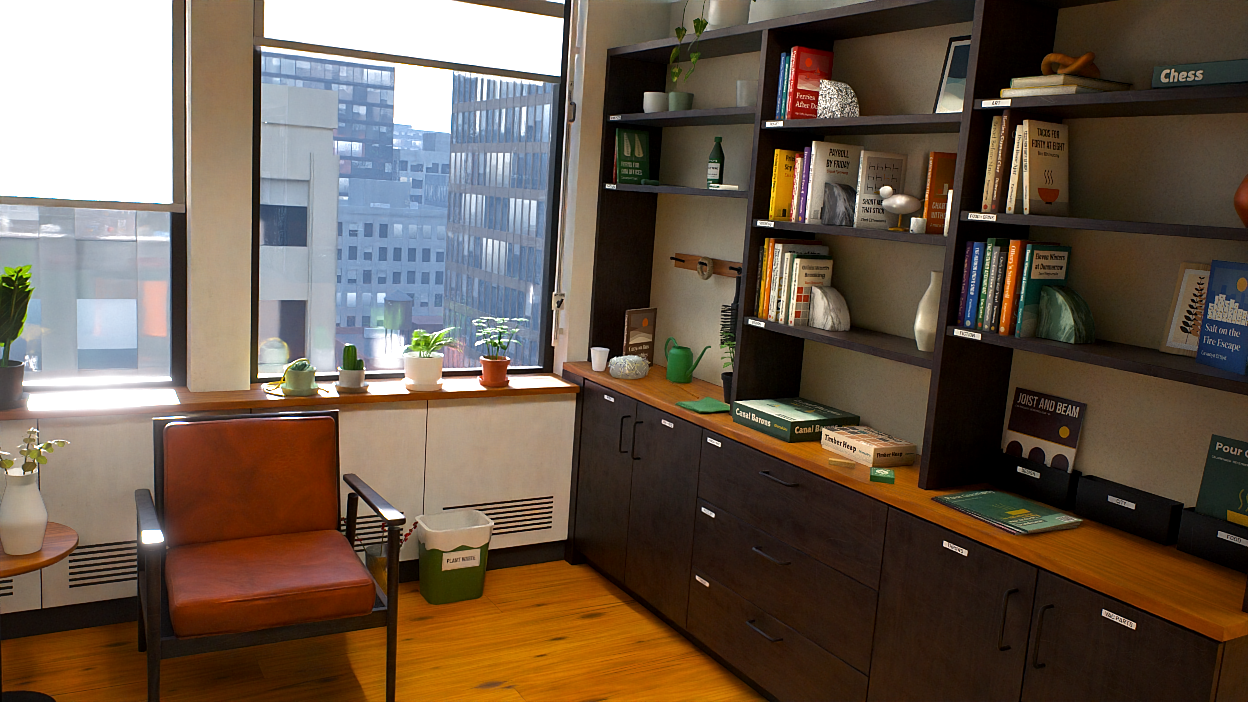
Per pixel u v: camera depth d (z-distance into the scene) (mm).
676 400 3629
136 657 3213
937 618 2499
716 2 3524
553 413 4128
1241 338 2076
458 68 3891
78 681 3044
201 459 3138
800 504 2944
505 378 4083
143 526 2751
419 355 3866
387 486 3819
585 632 3611
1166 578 2133
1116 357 2207
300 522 3274
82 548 3321
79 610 3368
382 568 3632
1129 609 2055
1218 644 1902
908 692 2589
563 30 4153
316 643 3388
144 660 3197
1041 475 2633
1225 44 2255
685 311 4165
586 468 4108
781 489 3019
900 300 3120
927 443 2669
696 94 4065
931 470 2676
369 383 3768
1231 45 2244
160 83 3393
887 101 3152
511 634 3554
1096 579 2116
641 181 4014
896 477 2788
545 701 3109
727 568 3267
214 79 3417
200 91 3402
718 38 3474
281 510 3245
